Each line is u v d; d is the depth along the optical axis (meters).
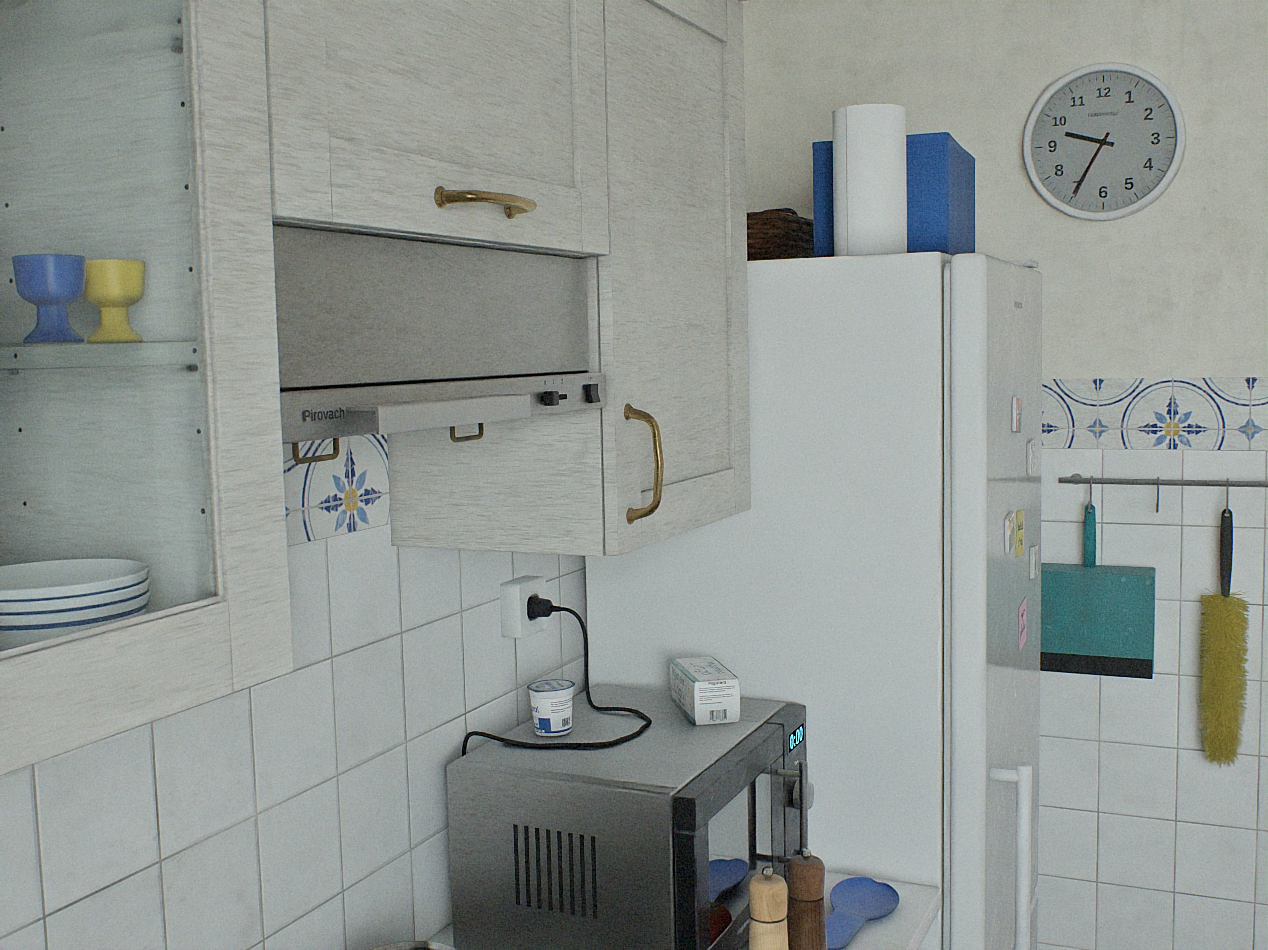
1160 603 2.621
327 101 1.093
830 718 2.029
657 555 2.127
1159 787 2.653
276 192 1.026
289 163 1.039
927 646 1.956
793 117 2.849
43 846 1.237
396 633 1.756
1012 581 2.140
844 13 2.782
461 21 1.277
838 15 2.787
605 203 1.552
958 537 1.922
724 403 1.941
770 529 2.042
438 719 1.852
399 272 1.229
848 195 1.990
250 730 1.498
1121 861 2.697
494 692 1.990
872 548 1.977
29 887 1.223
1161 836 2.660
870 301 1.944
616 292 1.584
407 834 1.786
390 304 1.217
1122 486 2.631
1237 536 2.550
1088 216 2.569
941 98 2.715
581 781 1.665
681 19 1.766
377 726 1.720
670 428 1.760
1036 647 2.411
